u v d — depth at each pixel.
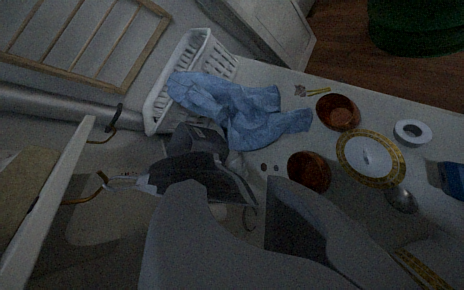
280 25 1.124
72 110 0.615
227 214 0.493
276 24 1.091
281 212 0.090
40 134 0.537
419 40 0.868
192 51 0.920
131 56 0.778
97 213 0.412
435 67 0.921
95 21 0.665
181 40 0.873
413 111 0.315
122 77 0.779
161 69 0.883
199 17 0.936
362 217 0.300
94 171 0.513
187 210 0.064
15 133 0.497
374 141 0.275
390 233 0.271
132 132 0.807
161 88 0.868
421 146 0.289
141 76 0.830
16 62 0.556
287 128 0.467
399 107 0.331
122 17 0.716
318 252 0.063
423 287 0.188
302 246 0.074
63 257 0.296
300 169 0.394
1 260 0.153
